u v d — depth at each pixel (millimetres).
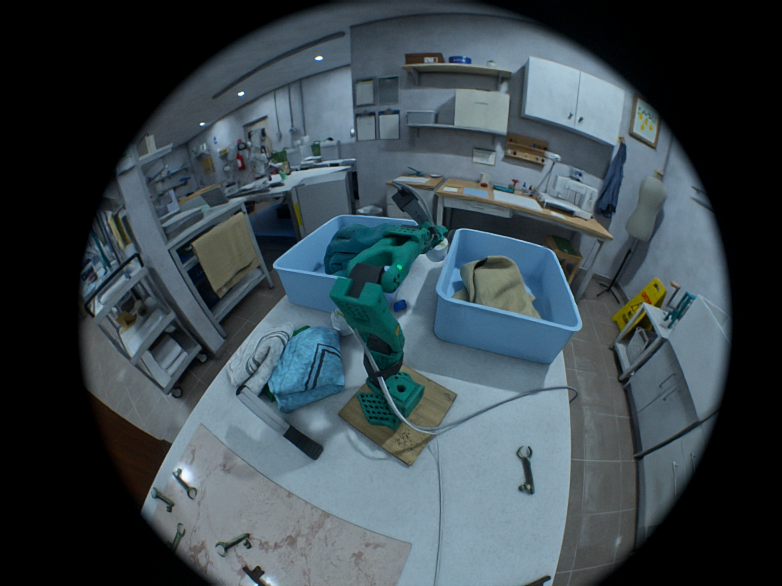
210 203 1223
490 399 388
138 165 458
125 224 601
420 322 526
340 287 212
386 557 204
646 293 1255
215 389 381
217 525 191
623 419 985
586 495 726
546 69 801
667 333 834
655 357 860
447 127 1596
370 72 1362
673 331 714
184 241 978
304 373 372
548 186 1682
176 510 178
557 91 907
